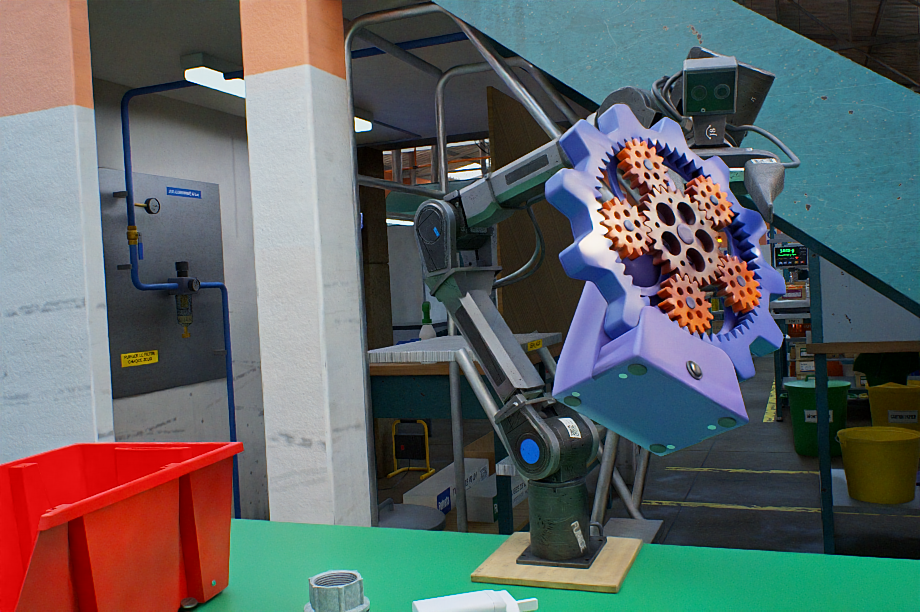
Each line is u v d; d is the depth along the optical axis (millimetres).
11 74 2007
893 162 1323
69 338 1973
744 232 572
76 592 702
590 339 480
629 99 805
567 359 489
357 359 1843
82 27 1968
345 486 1774
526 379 944
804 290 6288
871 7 15193
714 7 1412
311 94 1714
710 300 12008
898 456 3202
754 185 624
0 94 2023
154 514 774
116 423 3245
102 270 1995
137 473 927
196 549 848
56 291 1982
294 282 1739
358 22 1904
